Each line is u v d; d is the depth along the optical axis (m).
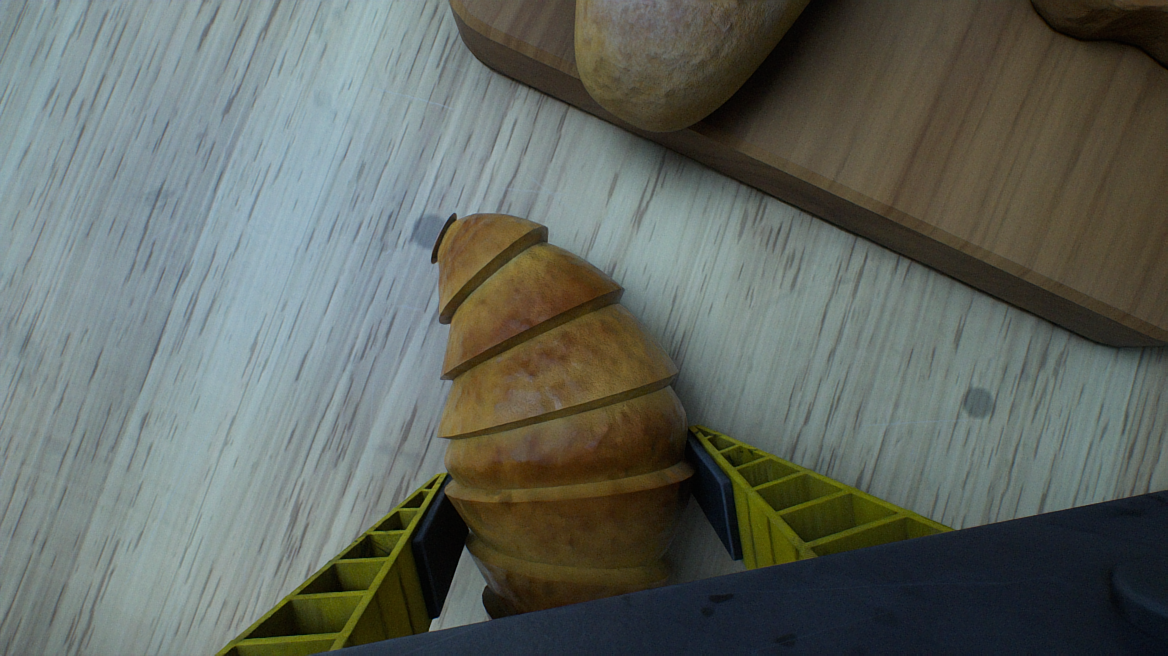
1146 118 0.127
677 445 0.103
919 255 0.137
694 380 0.140
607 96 0.114
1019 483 0.140
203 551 0.135
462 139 0.143
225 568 0.135
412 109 0.143
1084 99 0.128
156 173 0.141
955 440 0.140
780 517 0.076
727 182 0.144
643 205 0.143
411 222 0.141
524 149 0.143
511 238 0.106
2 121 0.141
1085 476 0.140
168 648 0.133
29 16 0.143
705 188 0.143
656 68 0.102
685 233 0.142
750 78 0.127
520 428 0.097
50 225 0.140
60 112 0.142
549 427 0.096
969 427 0.140
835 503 0.079
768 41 0.105
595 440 0.095
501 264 0.106
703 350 0.140
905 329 0.142
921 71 0.127
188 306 0.139
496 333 0.100
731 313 0.141
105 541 0.135
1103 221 0.126
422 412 0.138
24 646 0.133
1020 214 0.125
